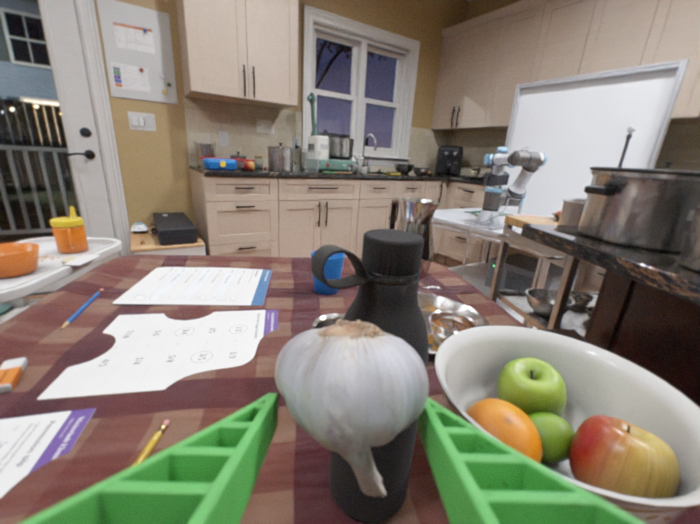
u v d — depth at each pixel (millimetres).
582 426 307
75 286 650
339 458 269
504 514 75
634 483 261
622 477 265
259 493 297
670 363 706
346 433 105
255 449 103
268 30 2294
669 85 1820
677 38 2026
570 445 319
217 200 2178
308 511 285
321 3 2724
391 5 3054
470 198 3092
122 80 2197
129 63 2190
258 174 2246
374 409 107
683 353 682
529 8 2712
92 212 2330
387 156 3470
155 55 2249
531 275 2038
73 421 360
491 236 1781
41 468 306
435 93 3629
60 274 759
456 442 106
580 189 2243
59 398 392
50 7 1937
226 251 2311
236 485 86
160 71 2290
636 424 342
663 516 229
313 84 2913
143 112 2314
